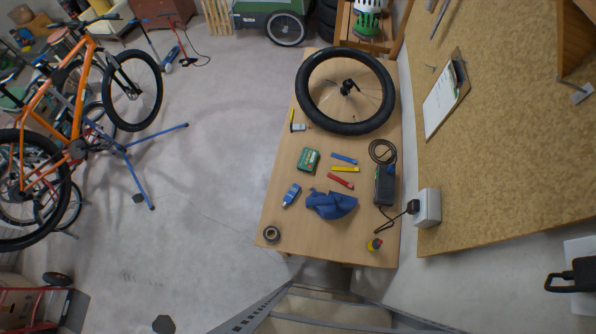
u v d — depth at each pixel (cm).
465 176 45.3
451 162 52.3
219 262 164.2
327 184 95.3
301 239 86.4
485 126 39.9
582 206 18.3
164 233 172.7
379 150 101.6
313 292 109.9
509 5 31.8
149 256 164.5
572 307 16.0
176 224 176.0
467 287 40.6
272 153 201.5
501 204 32.7
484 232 35.8
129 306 147.2
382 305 75.0
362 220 89.0
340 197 92.4
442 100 59.5
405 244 79.9
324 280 158.7
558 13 16.7
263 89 232.6
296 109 111.3
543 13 24.4
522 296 26.6
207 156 201.3
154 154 203.3
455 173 49.7
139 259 163.2
